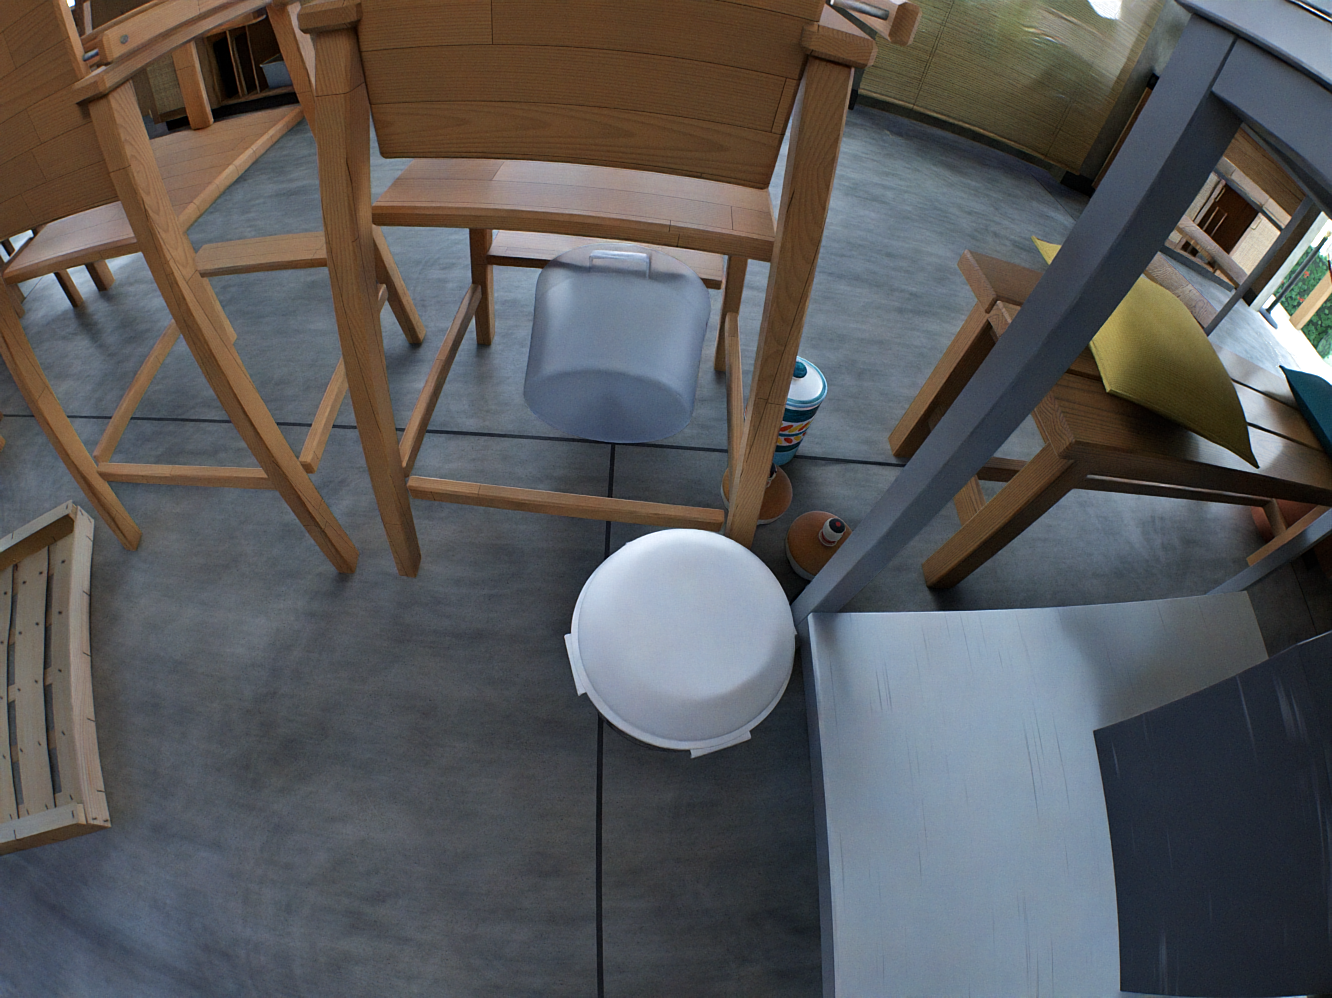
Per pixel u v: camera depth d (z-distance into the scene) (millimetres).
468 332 1086
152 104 1479
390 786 610
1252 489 701
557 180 452
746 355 1170
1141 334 540
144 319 976
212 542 733
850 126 2275
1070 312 250
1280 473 632
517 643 758
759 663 525
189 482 610
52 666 514
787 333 460
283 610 706
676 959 547
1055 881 451
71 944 279
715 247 443
